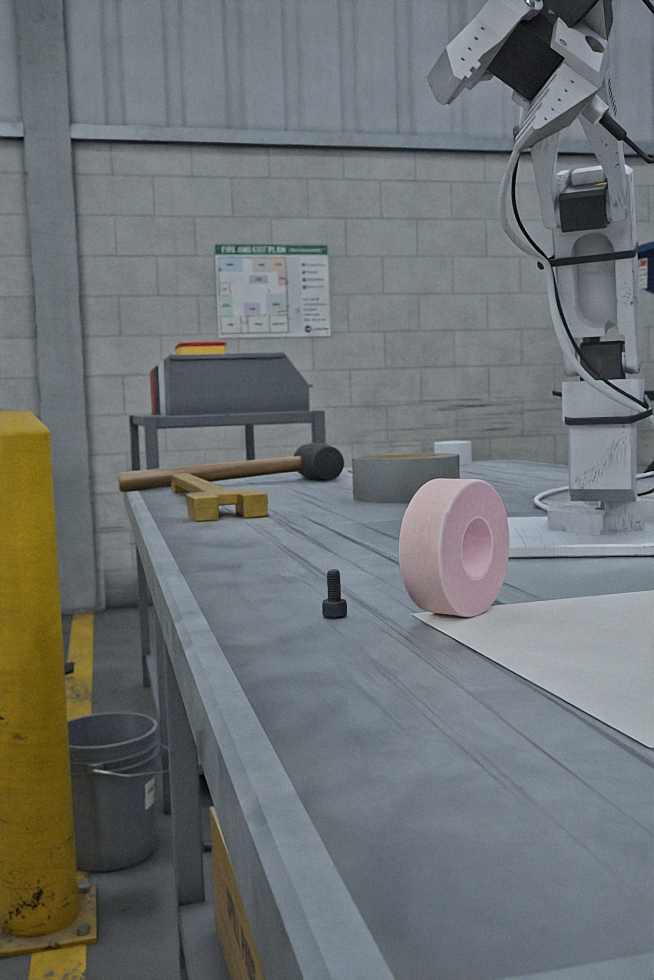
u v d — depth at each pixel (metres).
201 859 1.594
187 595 0.573
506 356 5.425
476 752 0.301
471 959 0.189
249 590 0.582
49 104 4.717
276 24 4.988
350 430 5.250
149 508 1.099
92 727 2.313
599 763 0.288
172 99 4.923
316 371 5.181
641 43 5.464
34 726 1.830
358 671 0.397
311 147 5.079
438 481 0.488
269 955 0.237
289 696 0.366
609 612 0.486
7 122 4.694
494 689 0.366
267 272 5.074
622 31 5.432
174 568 0.673
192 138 4.901
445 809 0.260
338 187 5.129
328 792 0.274
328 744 0.313
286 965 0.212
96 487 4.963
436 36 5.188
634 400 0.671
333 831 0.249
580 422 0.687
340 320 5.189
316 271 5.133
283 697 0.365
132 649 4.145
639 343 0.679
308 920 0.206
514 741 0.309
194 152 4.943
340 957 0.192
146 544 0.825
